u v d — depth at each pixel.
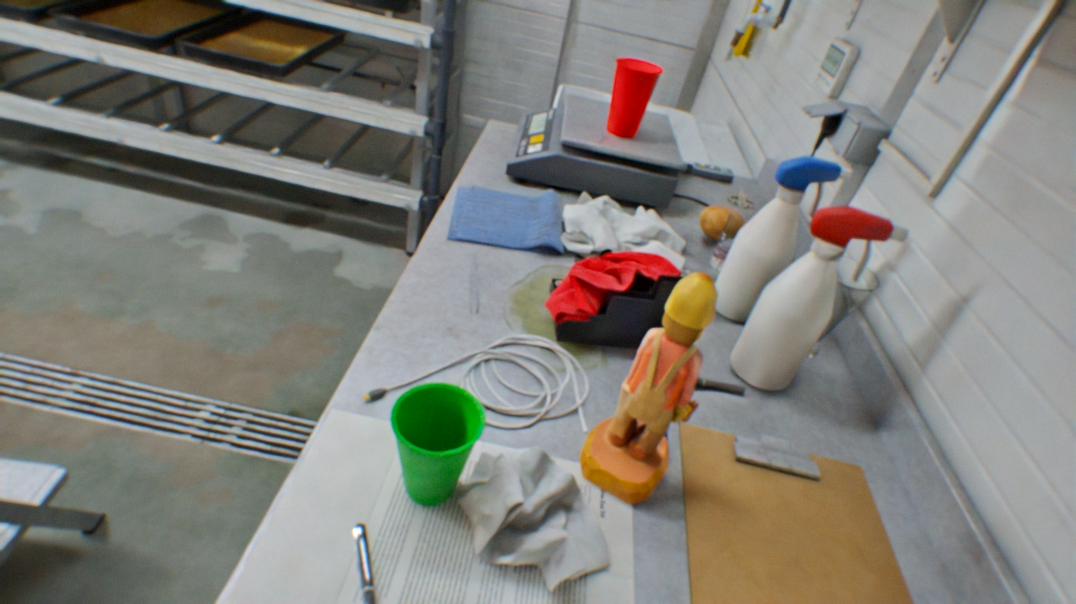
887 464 0.719
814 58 1.299
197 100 2.819
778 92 1.475
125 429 1.540
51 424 1.511
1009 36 0.713
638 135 1.187
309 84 2.708
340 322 2.030
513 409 0.665
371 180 2.251
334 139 2.854
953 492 0.619
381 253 2.414
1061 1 0.640
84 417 1.547
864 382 0.817
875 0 1.074
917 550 0.622
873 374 0.800
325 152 2.901
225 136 2.267
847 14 1.179
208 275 2.099
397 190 2.246
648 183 1.135
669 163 1.112
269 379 1.767
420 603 0.482
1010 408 0.595
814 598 0.551
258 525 1.401
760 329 0.752
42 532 1.296
